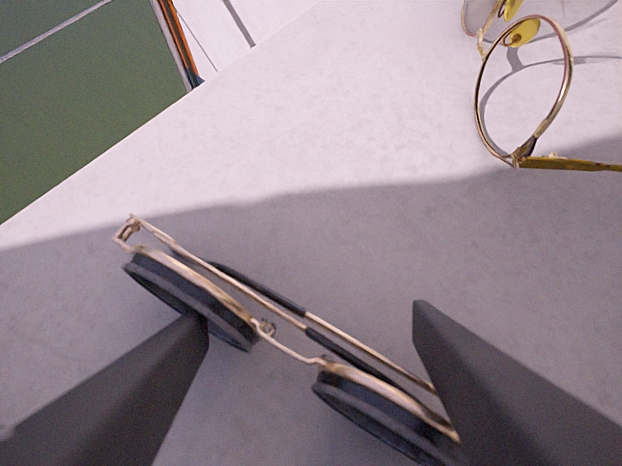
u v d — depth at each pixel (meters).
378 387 0.090
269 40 0.219
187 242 0.163
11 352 0.146
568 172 0.170
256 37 0.732
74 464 0.053
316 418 0.131
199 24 0.853
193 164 0.182
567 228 0.158
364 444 0.127
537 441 0.052
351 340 0.114
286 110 0.195
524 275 0.150
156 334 0.093
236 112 0.196
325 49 0.214
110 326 0.149
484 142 0.176
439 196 0.168
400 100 0.194
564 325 0.141
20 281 0.159
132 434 0.068
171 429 0.131
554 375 0.133
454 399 0.080
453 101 0.192
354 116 0.191
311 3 0.573
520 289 0.147
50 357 0.144
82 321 0.150
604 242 0.154
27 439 0.055
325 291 0.151
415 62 0.206
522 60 0.202
